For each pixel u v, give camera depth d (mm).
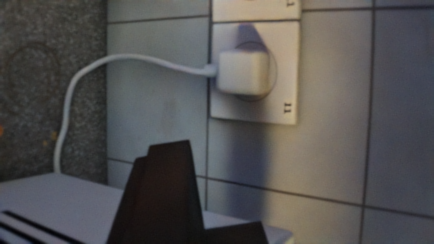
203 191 431
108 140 505
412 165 316
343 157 347
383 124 327
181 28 430
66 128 451
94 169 496
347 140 344
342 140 347
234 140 406
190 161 54
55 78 444
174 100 443
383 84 324
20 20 405
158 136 459
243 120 390
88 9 469
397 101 319
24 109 418
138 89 470
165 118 452
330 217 357
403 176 320
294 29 353
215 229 51
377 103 328
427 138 308
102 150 503
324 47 349
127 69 478
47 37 432
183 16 428
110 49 491
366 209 339
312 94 358
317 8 349
